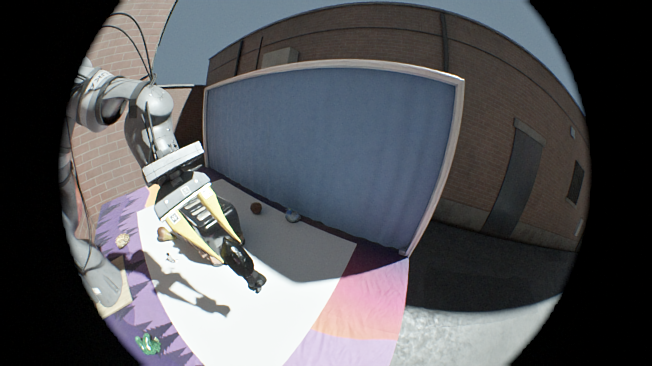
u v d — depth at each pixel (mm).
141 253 281
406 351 495
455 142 428
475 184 1792
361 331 300
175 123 3956
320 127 693
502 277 783
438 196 504
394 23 1666
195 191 233
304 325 314
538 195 904
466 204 1932
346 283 491
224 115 1020
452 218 2091
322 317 350
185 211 419
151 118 146
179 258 390
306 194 832
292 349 228
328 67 585
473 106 1531
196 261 420
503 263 994
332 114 657
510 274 734
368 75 538
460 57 1363
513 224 1341
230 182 1121
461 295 857
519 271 656
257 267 499
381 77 516
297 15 2289
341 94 611
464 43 1196
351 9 1858
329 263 581
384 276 522
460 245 1632
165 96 171
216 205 254
